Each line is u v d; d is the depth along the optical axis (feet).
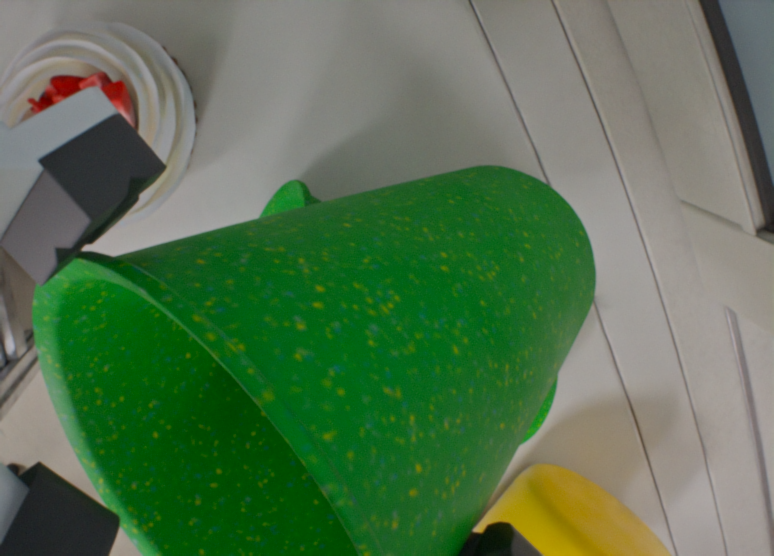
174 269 0.274
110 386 0.411
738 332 0.920
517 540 0.323
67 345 0.370
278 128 0.757
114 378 0.411
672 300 0.895
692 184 0.762
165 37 0.705
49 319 0.346
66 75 0.573
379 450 0.257
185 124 0.632
